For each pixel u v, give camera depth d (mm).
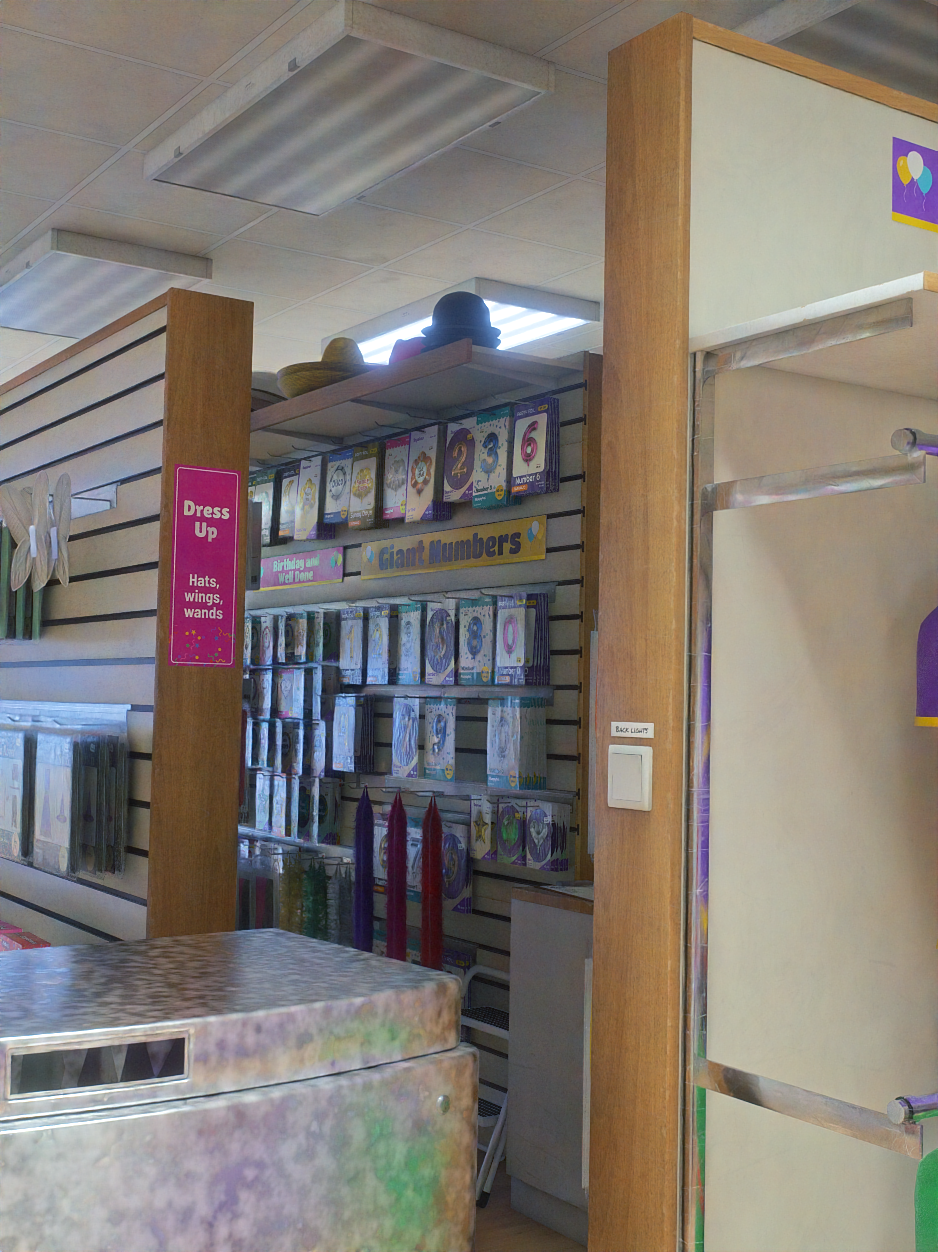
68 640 3581
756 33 3468
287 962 2140
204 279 5494
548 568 4380
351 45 3510
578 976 3797
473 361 4199
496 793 4540
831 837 2164
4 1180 1603
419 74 3664
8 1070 1642
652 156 2090
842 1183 2151
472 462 4643
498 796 4474
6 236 5285
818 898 2145
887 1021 2215
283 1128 1785
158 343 3189
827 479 1836
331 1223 1825
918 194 2319
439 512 4802
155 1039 1732
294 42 3630
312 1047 1851
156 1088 1724
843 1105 1766
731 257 2097
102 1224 1653
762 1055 2074
